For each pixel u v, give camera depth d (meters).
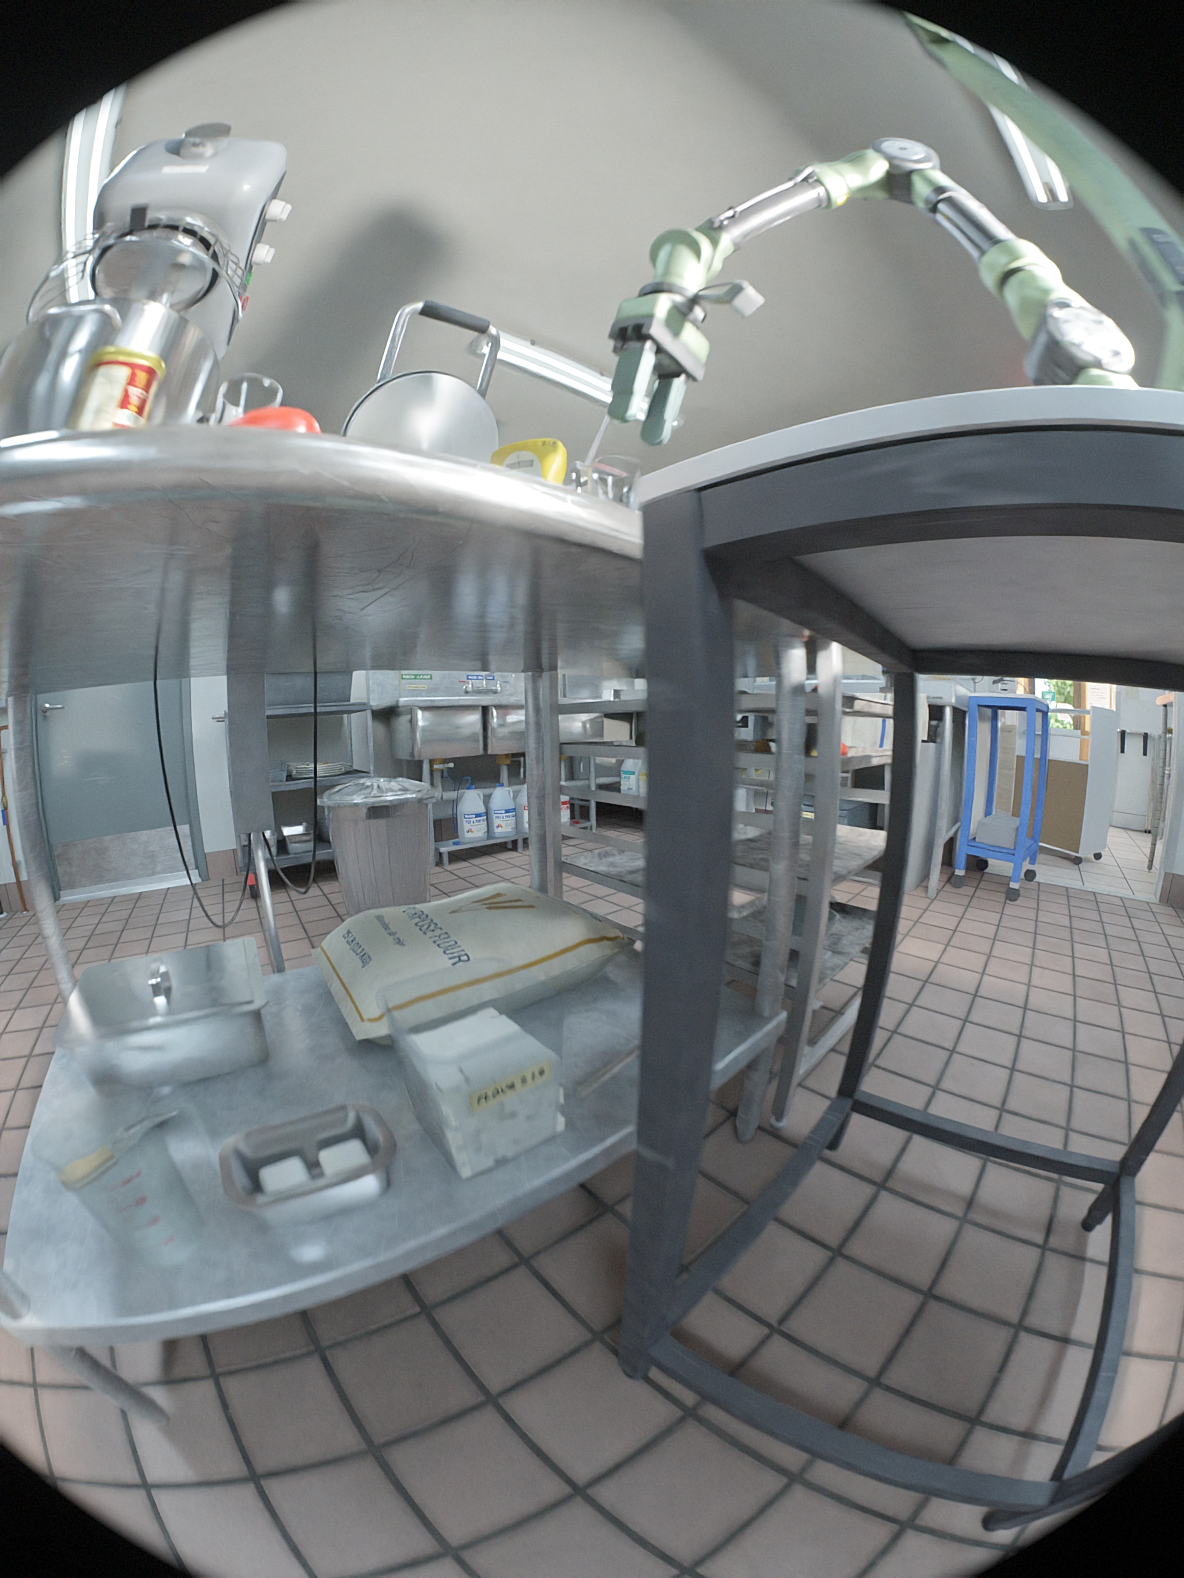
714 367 1.762
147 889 1.988
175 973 0.569
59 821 1.687
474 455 0.720
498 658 0.860
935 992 1.137
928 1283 0.376
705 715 0.208
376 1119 0.413
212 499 0.170
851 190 0.188
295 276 0.932
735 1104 0.850
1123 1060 0.627
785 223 0.805
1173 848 1.277
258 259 0.349
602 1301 0.457
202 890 2.051
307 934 1.651
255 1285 0.238
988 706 1.876
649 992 0.248
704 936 0.228
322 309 1.161
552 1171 0.428
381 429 0.605
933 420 0.111
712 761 0.215
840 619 0.327
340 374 1.628
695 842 0.217
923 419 0.114
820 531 0.158
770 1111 0.816
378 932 0.737
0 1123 0.423
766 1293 0.440
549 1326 0.417
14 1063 0.605
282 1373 0.271
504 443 2.540
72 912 1.573
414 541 0.278
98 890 1.854
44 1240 0.162
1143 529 0.077
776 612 0.301
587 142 0.548
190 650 0.484
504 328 1.478
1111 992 0.886
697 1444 0.234
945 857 2.315
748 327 1.433
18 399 0.145
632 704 0.971
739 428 2.308
